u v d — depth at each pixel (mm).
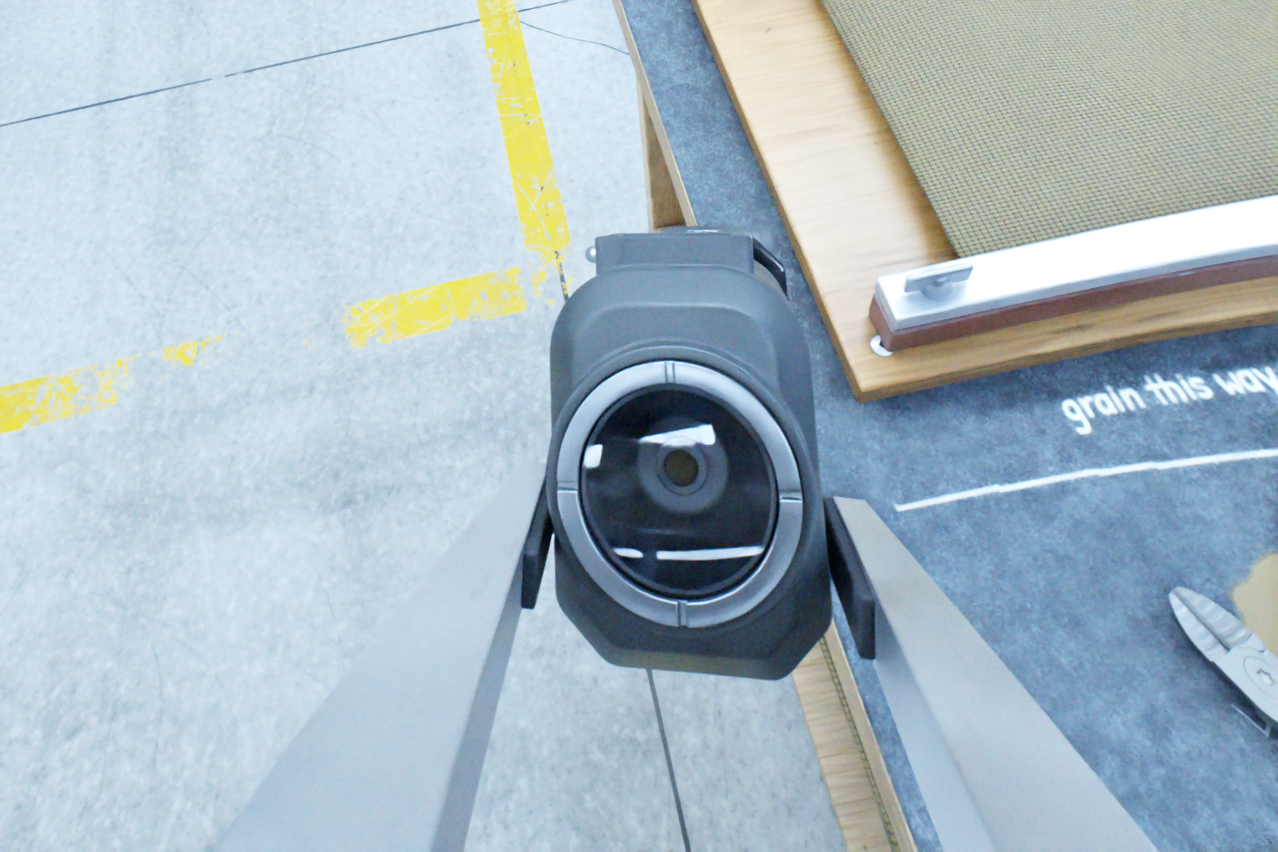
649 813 1123
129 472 1440
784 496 138
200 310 1596
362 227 1657
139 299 1625
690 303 152
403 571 1306
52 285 1665
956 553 491
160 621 1309
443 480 1373
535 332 1495
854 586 137
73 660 1297
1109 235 522
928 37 640
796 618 141
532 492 159
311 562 1328
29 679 1293
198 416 1481
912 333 521
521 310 1520
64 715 1263
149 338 1576
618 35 1860
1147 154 566
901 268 568
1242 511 493
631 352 147
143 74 1958
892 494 511
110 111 1905
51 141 1875
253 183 1747
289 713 1224
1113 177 559
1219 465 505
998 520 498
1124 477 505
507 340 1492
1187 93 590
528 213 1630
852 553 146
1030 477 509
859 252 578
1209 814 436
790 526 137
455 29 1926
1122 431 518
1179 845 432
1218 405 522
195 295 1615
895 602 131
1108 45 633
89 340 1588
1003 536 493
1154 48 627
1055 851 95
